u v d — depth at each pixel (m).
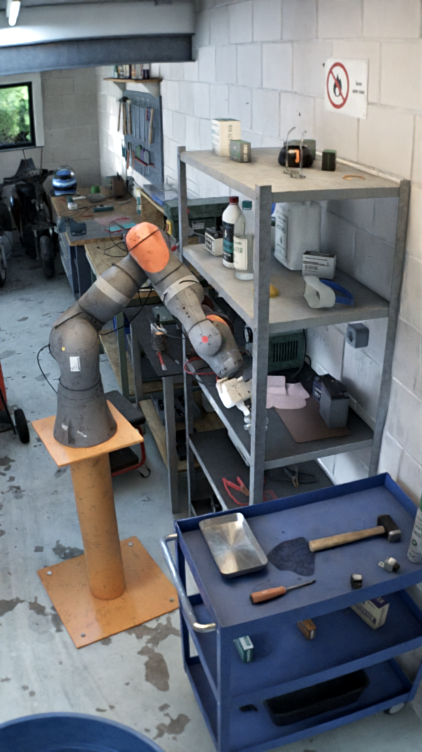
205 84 3.387
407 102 1.701
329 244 2.345
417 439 1.970
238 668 1.857
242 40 2.770
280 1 2.318
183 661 2.218
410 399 1.980
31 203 6.890
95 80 7.213
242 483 2.593
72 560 2.920
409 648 1.882
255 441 2.013
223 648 1.571
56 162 7.535
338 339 2.403
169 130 4.284
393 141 1.815
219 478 2.654
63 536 3.087
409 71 1.655
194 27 3.393
